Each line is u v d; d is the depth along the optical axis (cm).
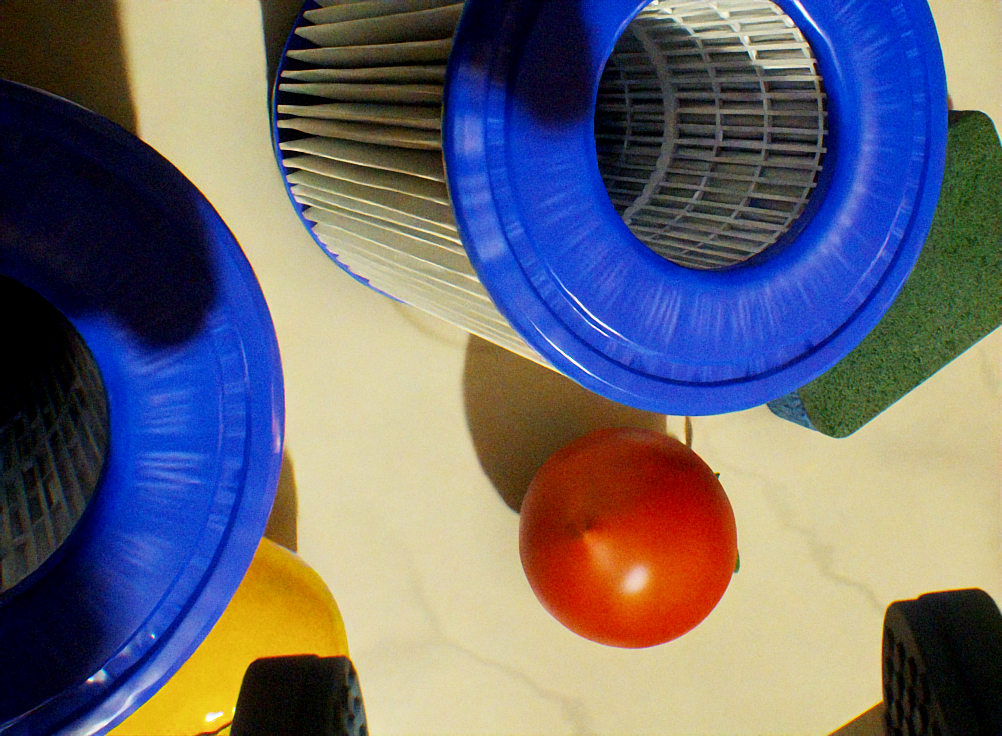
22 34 31.9
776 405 40.5
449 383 36.9
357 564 35.9
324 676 14.0
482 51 22.1
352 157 28.0
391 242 27.7
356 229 30.0
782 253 24.9
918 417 43.9
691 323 24.0
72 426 24.3
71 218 19.4
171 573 20.2
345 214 29.8
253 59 34.2
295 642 28.9
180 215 20.1
